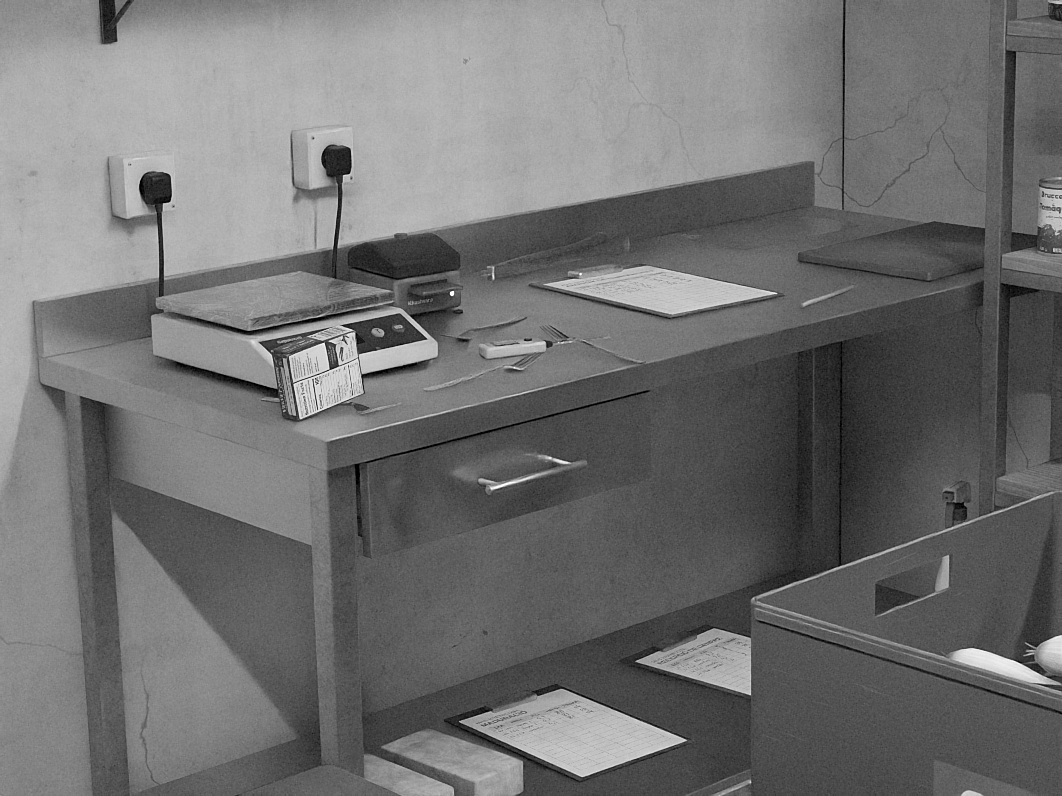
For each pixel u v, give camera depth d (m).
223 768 3.754
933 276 3.829
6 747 3.550
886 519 4.643
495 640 4.171
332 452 3.013
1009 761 1.720
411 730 3.886
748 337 3.487
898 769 1.797
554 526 4.220
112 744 3.582
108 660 3.553
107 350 3.494
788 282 3.843
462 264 3.949
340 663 3.111
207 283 3.623
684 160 4.281
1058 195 3.709
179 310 3.359
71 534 3.565
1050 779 1.697
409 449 3.096
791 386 4.571
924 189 4.433
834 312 3.629
